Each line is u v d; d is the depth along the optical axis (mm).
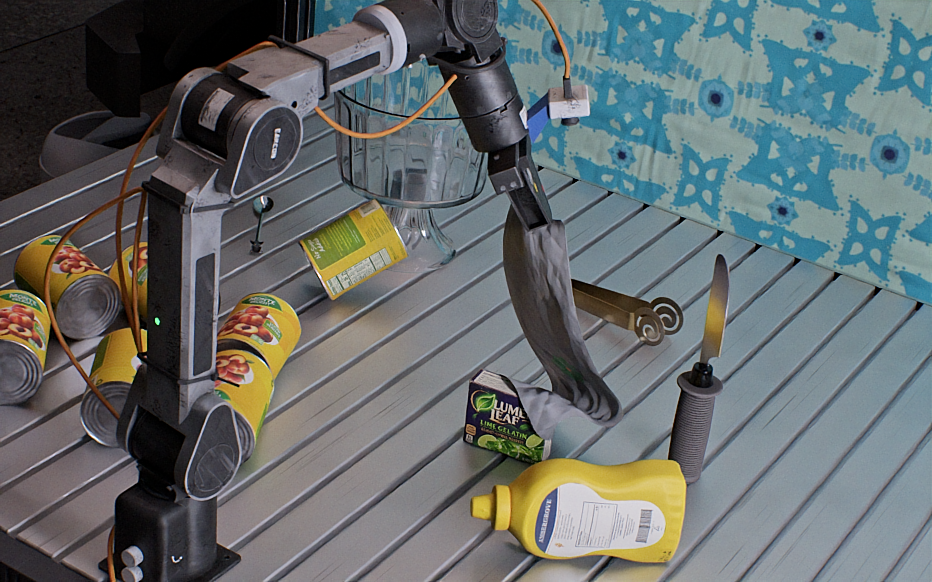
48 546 1487
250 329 1698
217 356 1656
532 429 1653
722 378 1861
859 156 2036
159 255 1330
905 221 2034
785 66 2046
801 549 1596
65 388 1707
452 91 1496
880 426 1802
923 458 1756
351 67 1374
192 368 1365
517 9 2226
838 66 2008
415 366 1824
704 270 2077
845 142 2039
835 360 1916
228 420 1395
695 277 2059
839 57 2003
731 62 2083
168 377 1370
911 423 1814
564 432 1730
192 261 1315
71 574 1462
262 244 2019
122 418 1425
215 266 1337
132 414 1419
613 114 2204
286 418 1701
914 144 1992
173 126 1325
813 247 2115
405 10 1411
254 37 3371
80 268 1770
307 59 1346
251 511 1561
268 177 1315
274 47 1362
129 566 1427
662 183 2202
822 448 1753
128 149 2211
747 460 1719
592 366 1624
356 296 1932
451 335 1877
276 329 1722
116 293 1793
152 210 1318
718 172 2150
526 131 1517
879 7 1954
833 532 1625
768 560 1576
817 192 2084
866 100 2005
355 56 1372
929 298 2054
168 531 1409
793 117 2065
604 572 1535
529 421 1650
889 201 2036
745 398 1824
